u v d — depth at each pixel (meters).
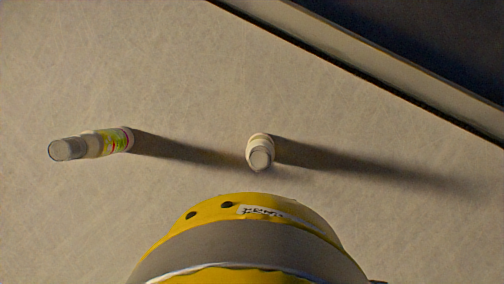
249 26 0.340
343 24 0.337
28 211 0.369
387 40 0.337
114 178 0.361
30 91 0.354
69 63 0.349
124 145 0.334
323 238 0.086
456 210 0.354
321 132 0.349
